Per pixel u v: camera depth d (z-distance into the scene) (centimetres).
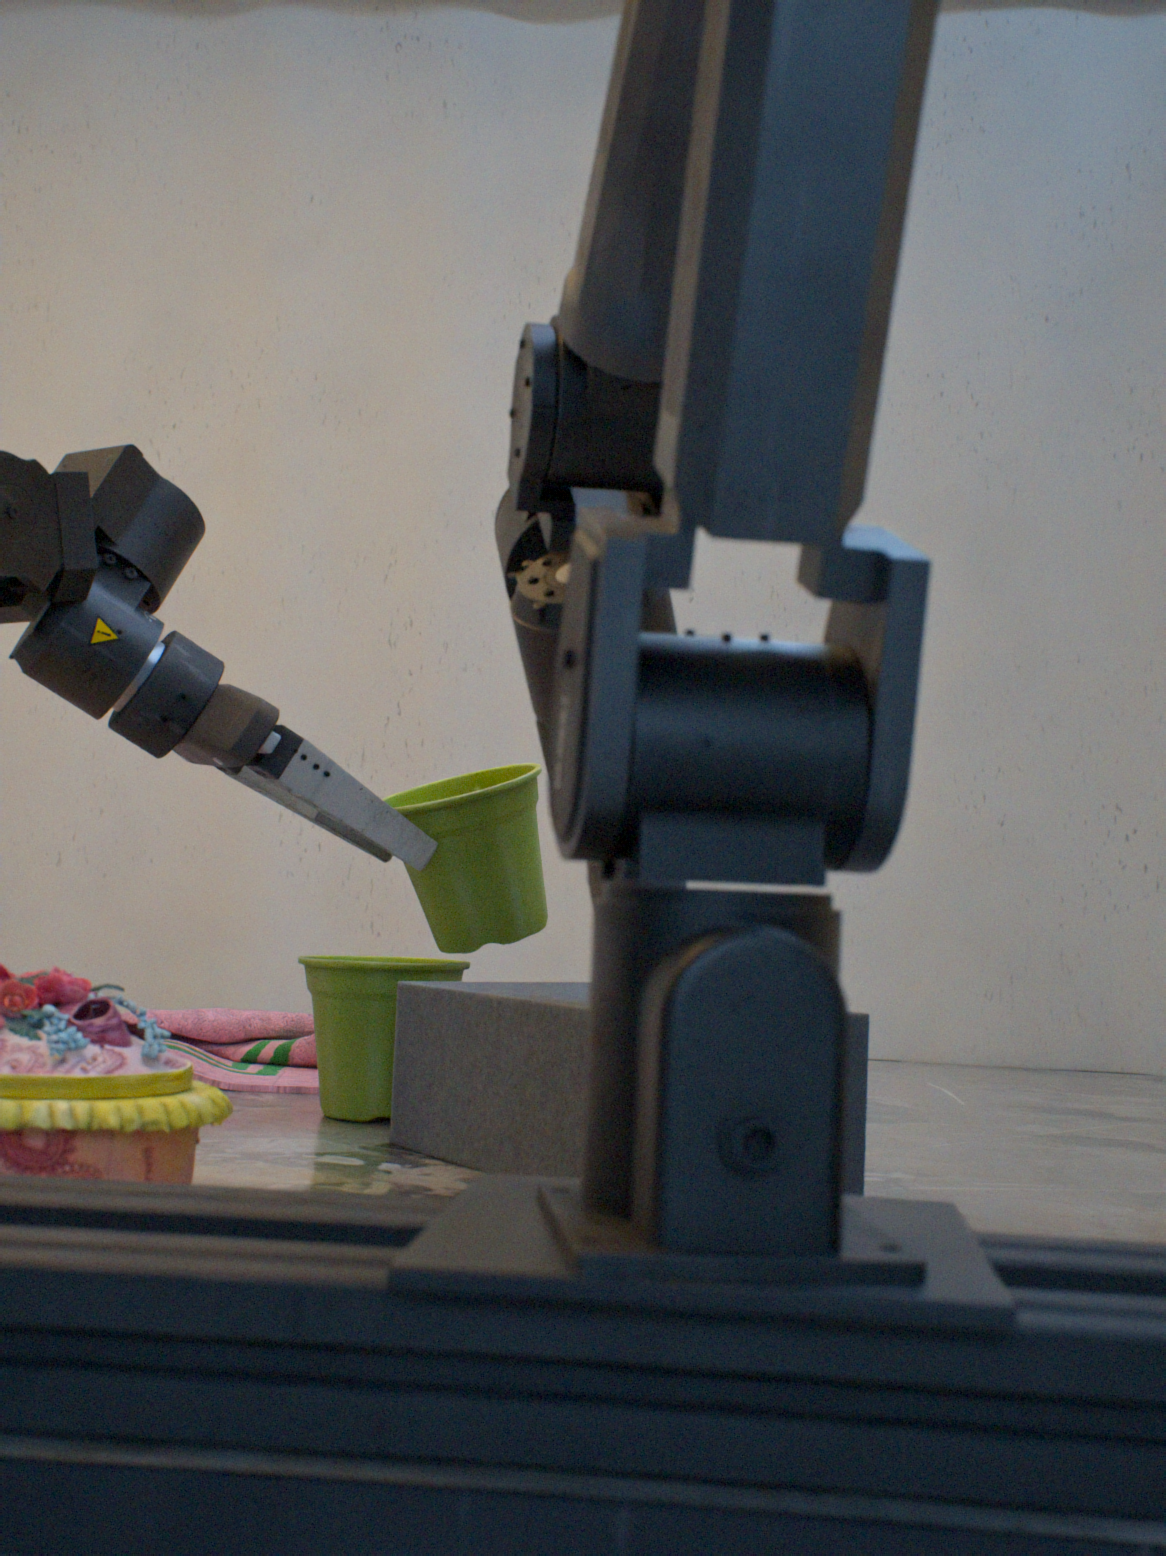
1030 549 153.6
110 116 163.6
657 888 47.3
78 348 162.5
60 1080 68.4
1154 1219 82.0
